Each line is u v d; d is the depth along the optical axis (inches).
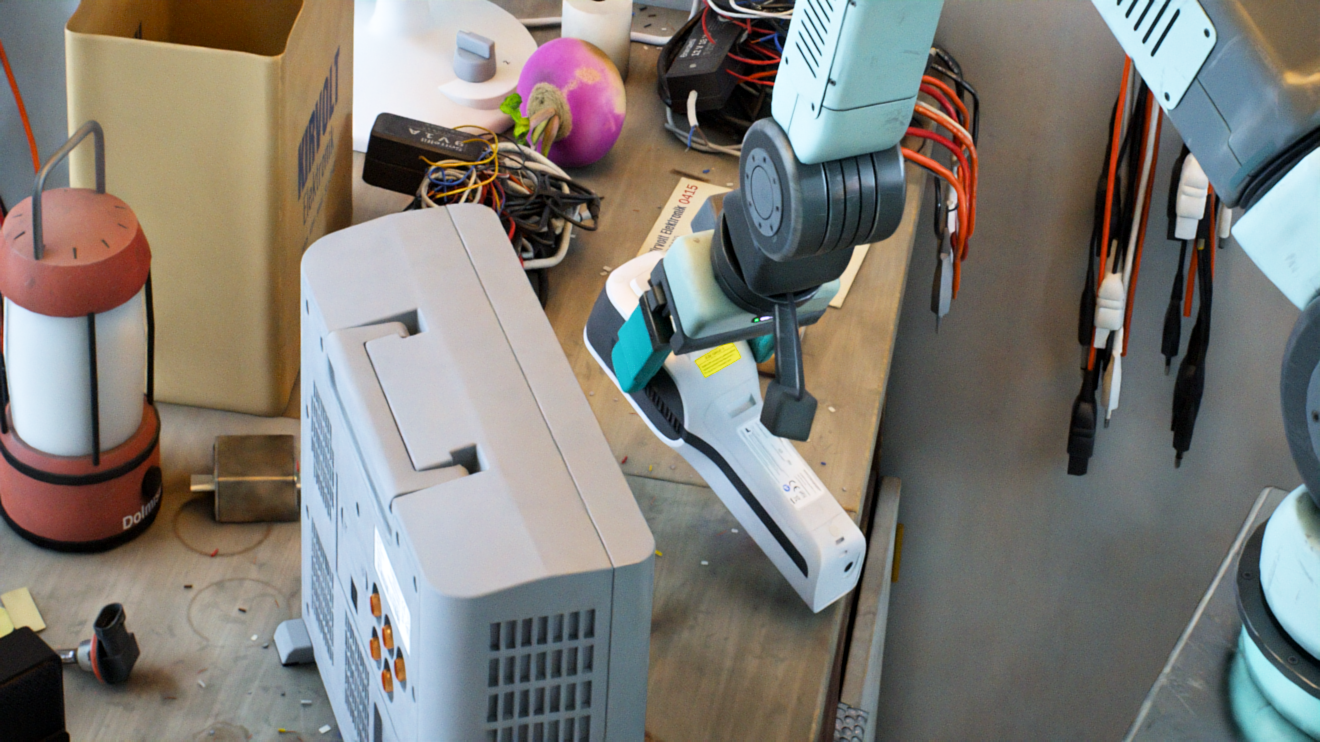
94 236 75.47
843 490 82.81
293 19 88.12
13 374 76.72
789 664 77.19
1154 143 100.12
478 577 63.67
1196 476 107.14
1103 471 107.55
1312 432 58.11
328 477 71.61
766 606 78.84
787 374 73.82
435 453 66.70
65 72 106.22
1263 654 59.33
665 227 91.68
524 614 63.83
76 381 76.19
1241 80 58.36
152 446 78.35
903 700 112.85
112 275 75.36
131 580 77.50
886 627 111.56
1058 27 100.57
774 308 74.02
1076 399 103.82
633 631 64.94
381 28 95.59
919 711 112.97
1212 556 108.45
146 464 78.30
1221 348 104.85
